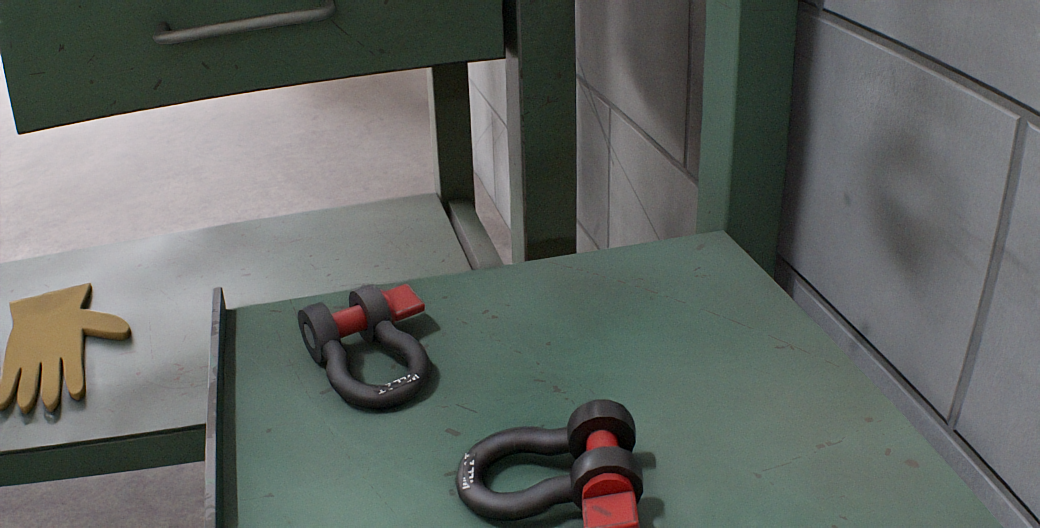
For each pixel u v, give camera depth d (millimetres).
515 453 421
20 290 1064
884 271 538
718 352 496
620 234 1042
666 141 864
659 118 871
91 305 1024
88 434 804
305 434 447
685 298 548
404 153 1991
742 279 565
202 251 1137
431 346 514
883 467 401
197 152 2077
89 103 637
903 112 491
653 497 397
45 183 1977
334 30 665
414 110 2247
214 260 1113
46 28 600
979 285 444
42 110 628
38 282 1081
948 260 470
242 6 637
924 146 476
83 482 1055
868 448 414
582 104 1103
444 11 680
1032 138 384
